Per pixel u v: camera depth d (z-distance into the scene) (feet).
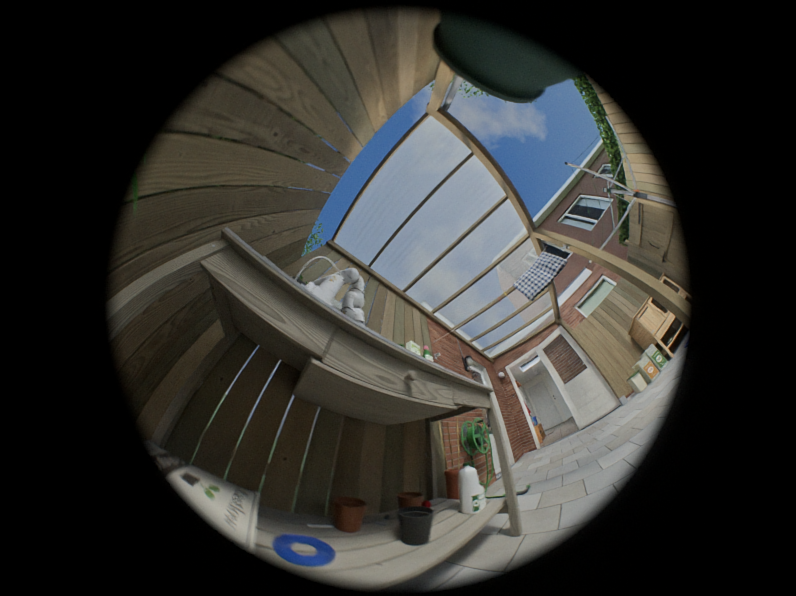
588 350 3.941
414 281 6.798
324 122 1.028
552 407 9.733
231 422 0.801
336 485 1.047
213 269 0.605
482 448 2.569
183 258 0.376
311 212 2.851
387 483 1.415
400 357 1.525
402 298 6.994
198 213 0.493
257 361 1.655
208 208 0.579
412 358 1.532
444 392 1.588
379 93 1.033
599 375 2.906
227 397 0.964
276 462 0.854
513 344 9.819
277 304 0.953
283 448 1.069
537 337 8.250
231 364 1.278
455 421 3.599
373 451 1.834
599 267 4.922
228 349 1.353
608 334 3.389
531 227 3.948
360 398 1.244
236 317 1.378
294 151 1.106
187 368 0.658
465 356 7.504
